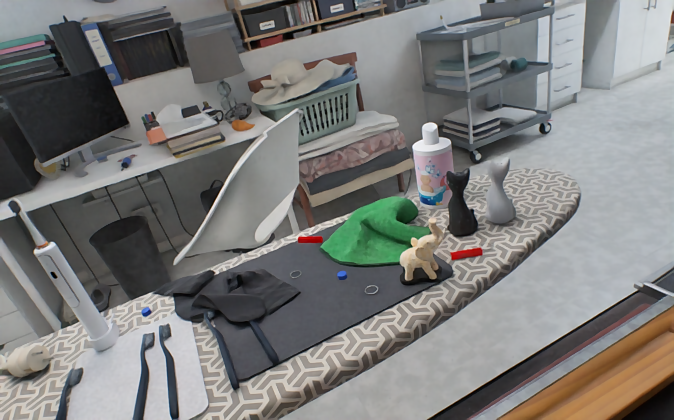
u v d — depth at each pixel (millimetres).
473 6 3516
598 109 3424
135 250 2100
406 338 554
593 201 2272
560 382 545
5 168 1865
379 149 2502
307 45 2687
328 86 2351
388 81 3026
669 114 3064
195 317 663
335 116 2441
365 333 559
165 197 2643
